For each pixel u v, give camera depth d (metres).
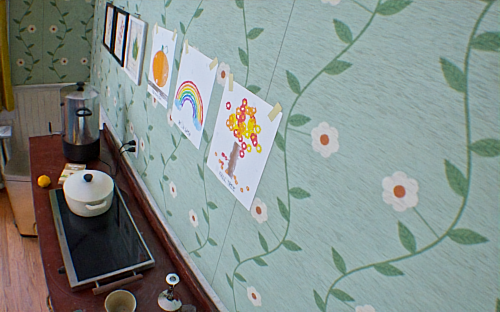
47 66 1.972
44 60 1.934
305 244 0.596
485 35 0.298
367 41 0.434
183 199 1.028
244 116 0.698
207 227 0.917
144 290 0.931
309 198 0.574
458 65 0.333
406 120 0.404
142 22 1.121
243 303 0.817
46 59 1.940
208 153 0.850
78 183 1.069
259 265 0.729
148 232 1.173
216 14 0.738
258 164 0.680
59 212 1.048
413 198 0.408
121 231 1.071
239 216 0.769
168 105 1.029
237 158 0.740
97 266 0.900
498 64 0.292
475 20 0.304
